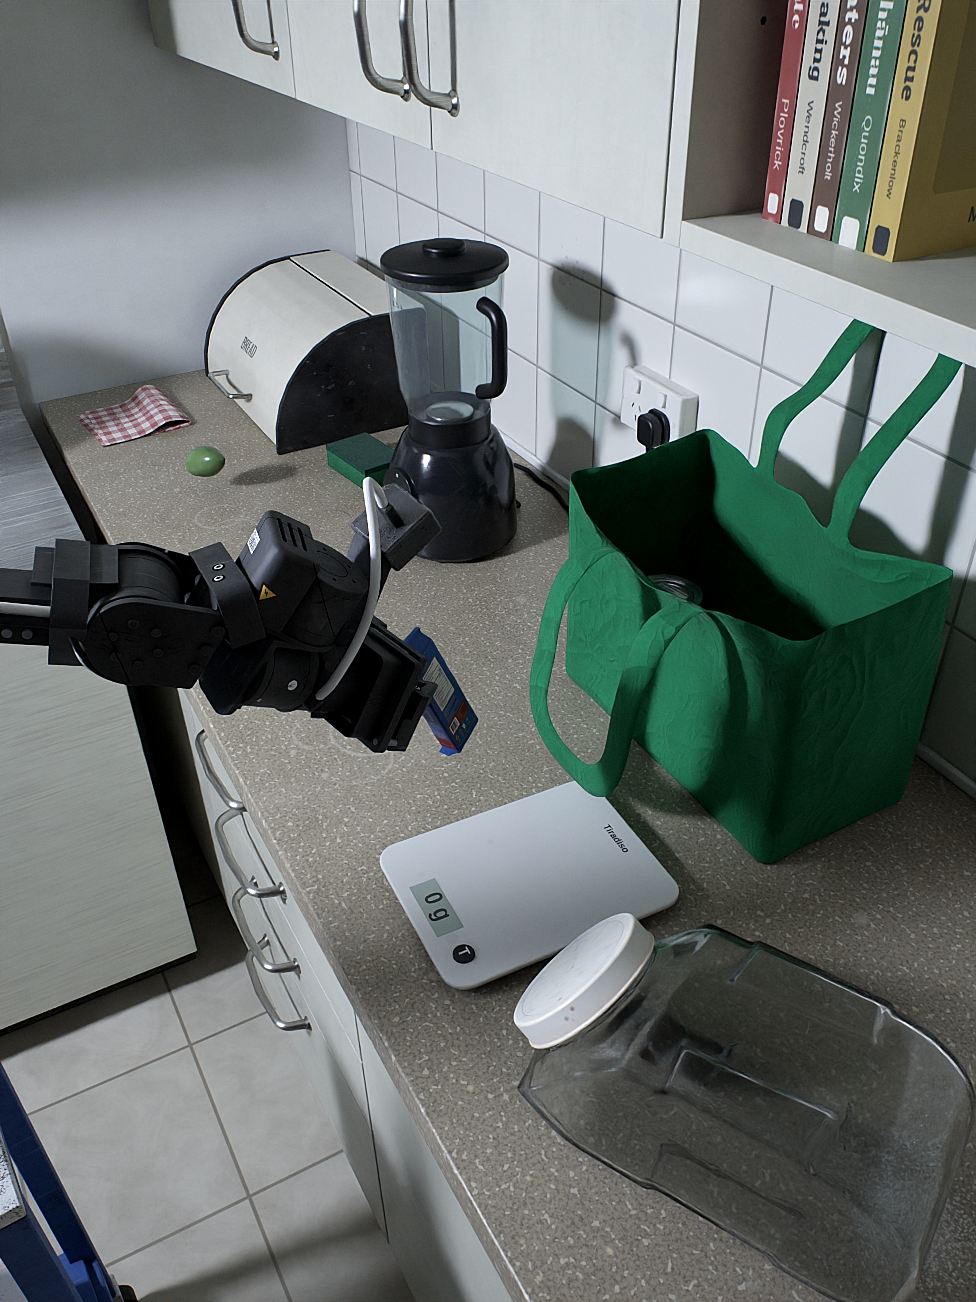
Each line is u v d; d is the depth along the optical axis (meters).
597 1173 0.732
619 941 0.726
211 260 1.861
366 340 1.613
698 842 0.983
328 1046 1.346
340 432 1.673
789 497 1.011
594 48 0.710
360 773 1.062
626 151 0.714
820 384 0.981
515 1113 0.769
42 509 1.512
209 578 0.647
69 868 1.642
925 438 0.959
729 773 0.973
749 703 0.918
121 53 1.629
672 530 1.159
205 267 1.862
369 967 0.874
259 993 1.464
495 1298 0.932
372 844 0.985
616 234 1.270
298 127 1.816
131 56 1.638
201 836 1.930
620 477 1.066
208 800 1.672
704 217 0.693
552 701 1.151
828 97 0.615
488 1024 0.829
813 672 0.834
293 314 1.685
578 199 0.779
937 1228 0.697
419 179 1.671
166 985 1.938
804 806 0.926
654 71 0.666
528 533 1.442
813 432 1.081
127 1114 1.733
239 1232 1.578
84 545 0.646
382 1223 1.403
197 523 1.474
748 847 0.963
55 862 1.623
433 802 1.028
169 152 1.737
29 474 1.602
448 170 1.581
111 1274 1.443
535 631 1.257
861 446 1.030
